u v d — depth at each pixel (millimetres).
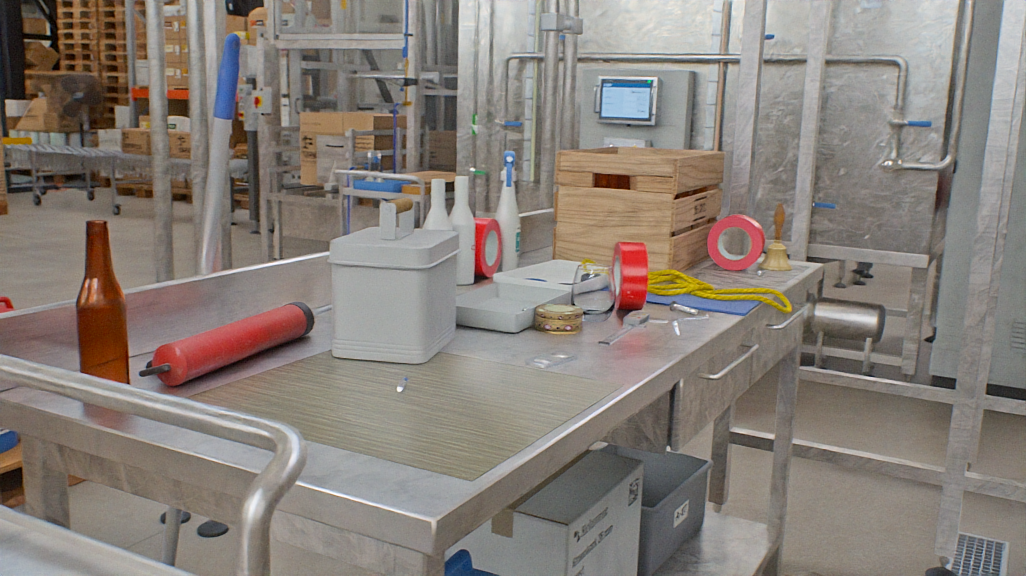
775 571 2594
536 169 5226
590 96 4904
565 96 3562
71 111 11926
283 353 1482
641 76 4671
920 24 4213
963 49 4015
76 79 11898
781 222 2343
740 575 2337
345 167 6787
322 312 1642
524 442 1131
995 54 4095
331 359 1454
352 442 1114
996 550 2931
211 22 3496
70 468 1248
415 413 1221
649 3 4779
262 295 1662
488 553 1922
